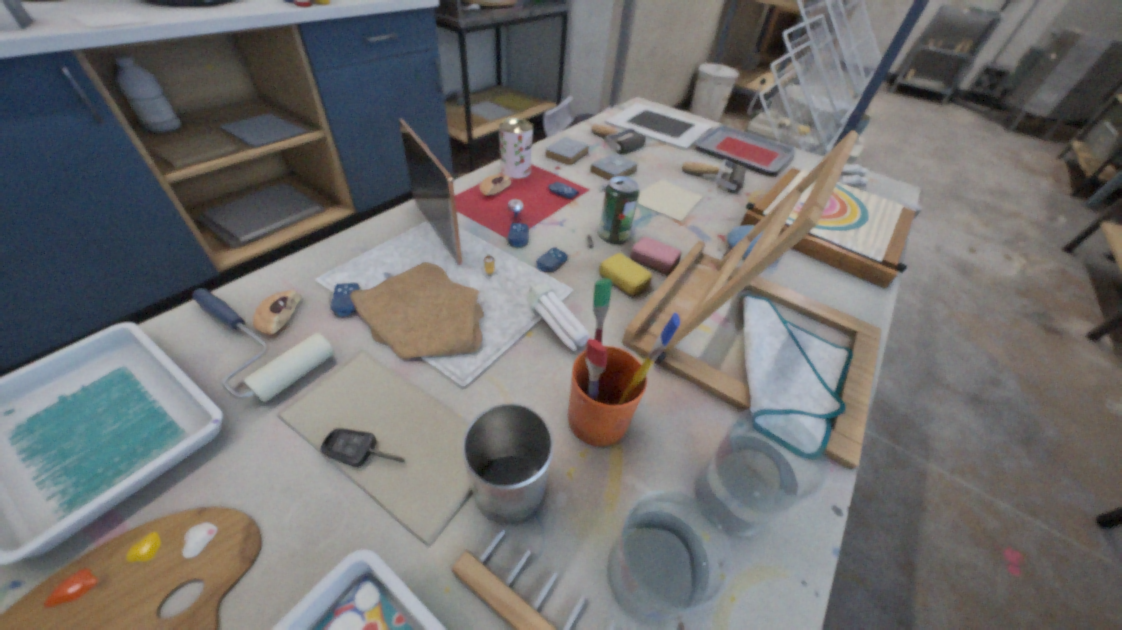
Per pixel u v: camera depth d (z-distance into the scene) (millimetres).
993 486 1359
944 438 1474
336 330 616
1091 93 3523
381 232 793
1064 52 3515
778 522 474
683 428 549
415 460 486
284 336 601
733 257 663
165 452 468
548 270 747
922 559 1182
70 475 443
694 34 3074
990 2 4130
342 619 353
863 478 1341
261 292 658
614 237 817
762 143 1246
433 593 400
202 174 1847
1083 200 2999
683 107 3573
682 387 596
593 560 431
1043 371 1749
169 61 1596
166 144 1514
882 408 1544
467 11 2032
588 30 2487
